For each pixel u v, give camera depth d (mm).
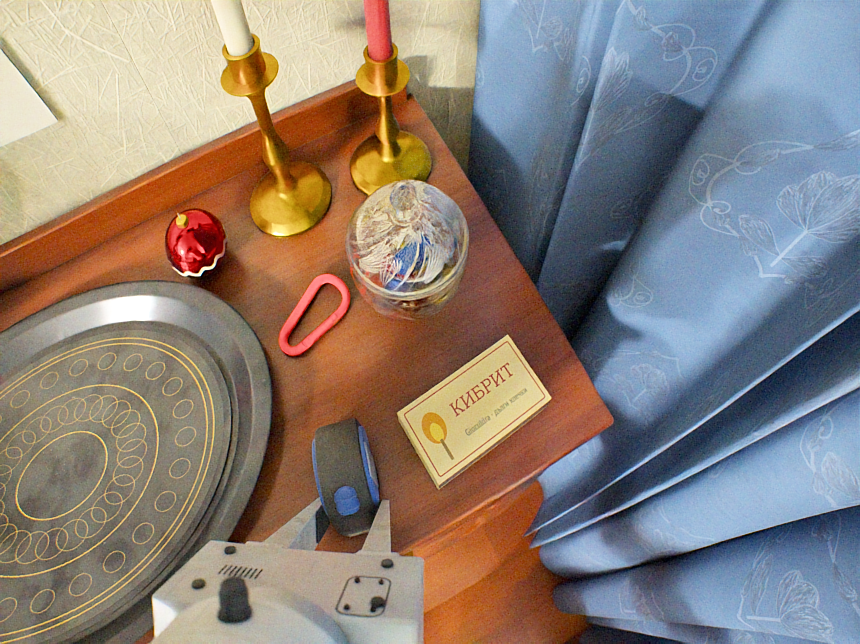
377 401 409
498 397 387
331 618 178
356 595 196
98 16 348
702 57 329
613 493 615
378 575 213
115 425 397
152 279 461
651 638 743
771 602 341
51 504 369
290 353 420
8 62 336
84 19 345
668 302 428
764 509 321
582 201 434
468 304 445
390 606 189
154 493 374
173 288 434
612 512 552
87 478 378
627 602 614
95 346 428
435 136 529
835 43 203
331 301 448
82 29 349
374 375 419
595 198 439
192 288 433
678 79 342
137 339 431
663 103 361
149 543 357
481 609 1038
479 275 457
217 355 426
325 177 500
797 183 275
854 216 269
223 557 221
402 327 436
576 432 395
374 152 496
